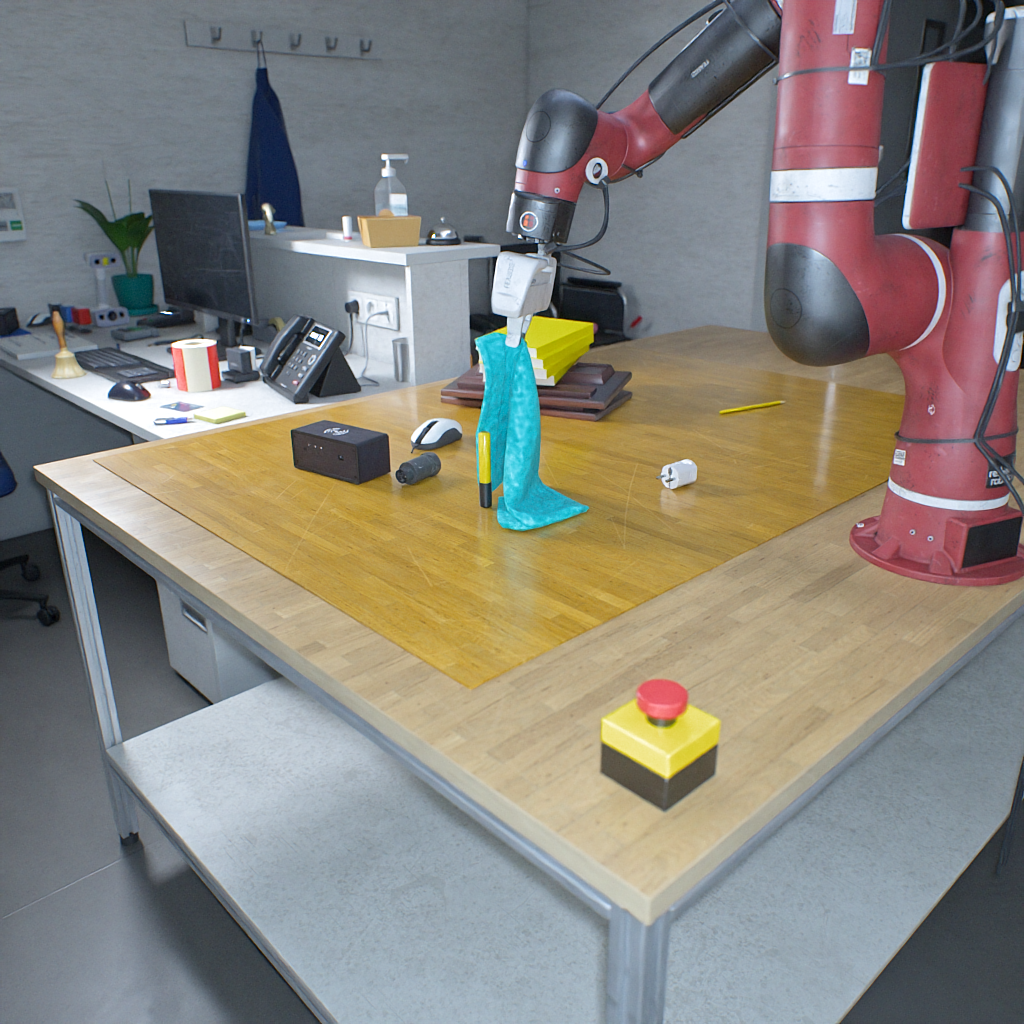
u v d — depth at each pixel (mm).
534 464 1273
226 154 3420
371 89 3760
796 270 957
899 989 1454
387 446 1428
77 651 2477
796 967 1220
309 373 2001
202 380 2119
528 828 707
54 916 1610
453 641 946
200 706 2223
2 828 1823
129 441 3424
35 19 2893
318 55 3551
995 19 918
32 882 1686
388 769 1622
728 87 1127
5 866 1725
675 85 1148
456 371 2177
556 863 717
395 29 3763
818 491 1355
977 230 992
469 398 1837
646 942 657
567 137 1111
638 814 701
